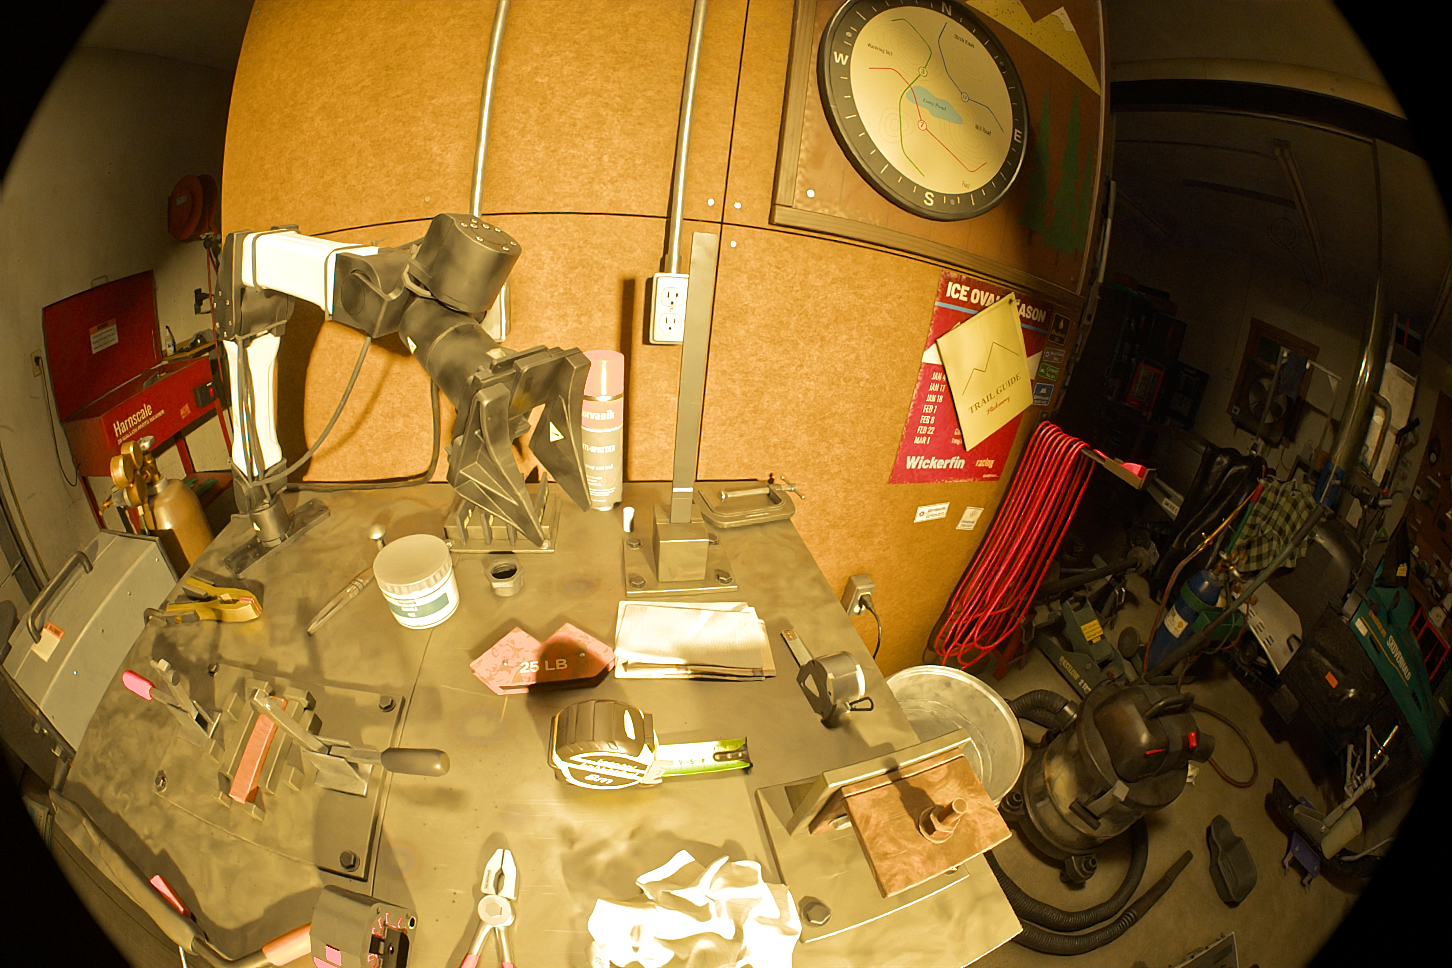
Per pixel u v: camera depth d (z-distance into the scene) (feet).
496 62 1.408
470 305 0.922
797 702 1.356
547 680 1.261
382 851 0.671
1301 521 2.890
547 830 0.875
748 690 1.388
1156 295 10.591
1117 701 2.333
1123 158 6.362
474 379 0.837
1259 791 1.911
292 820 0.603
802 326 2.448
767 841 0.924
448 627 1.423
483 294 0.925
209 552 1.332
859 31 1.591
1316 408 5.318
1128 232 10.996
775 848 0.879
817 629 1.669
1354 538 1.892
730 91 1.758
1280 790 1.516
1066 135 2.044
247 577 1.308
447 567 1.432
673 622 1.606
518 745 1.085
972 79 1.775
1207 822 2.014
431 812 0.824
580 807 0.954
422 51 1.283
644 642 1.501
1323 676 1.681
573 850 0.840
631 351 2.318
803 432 2.778
